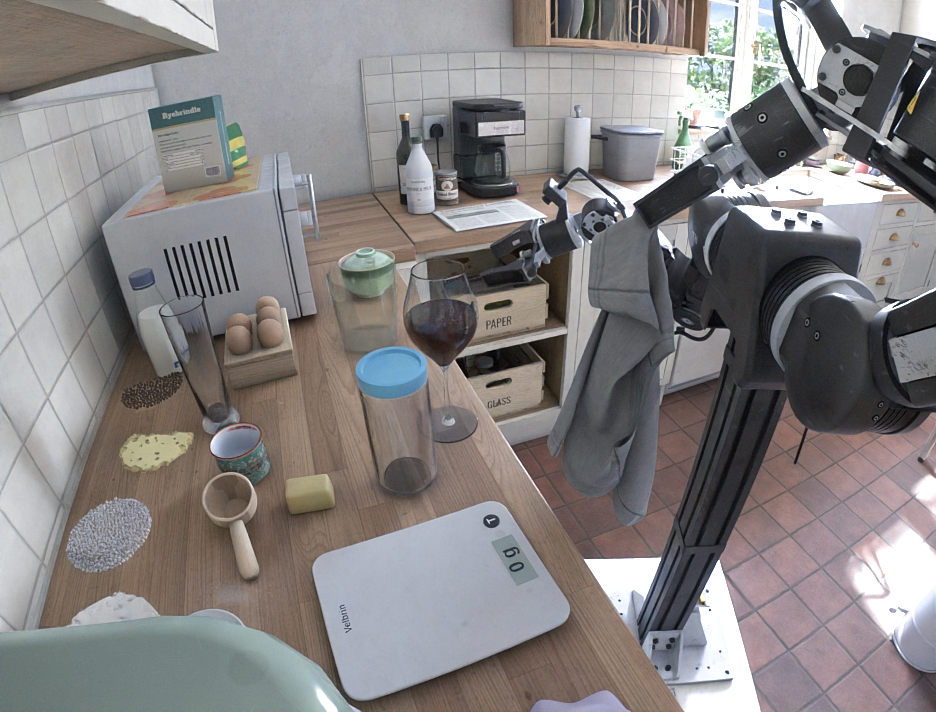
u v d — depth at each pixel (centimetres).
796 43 246.0
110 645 12.0
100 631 12.6
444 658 40.3
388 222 150.8
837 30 24.8
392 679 38.6
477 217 148.3
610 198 73.7
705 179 28.5
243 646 12.7
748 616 128.6
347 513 57.2
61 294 65.9
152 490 59.5
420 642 41.7
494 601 45.2
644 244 40.4
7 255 51.1
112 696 10.7
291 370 81.4
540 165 201.4
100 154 87.6
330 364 84.6
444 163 187.7
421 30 160.3
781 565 141.9
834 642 116.1
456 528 53.0
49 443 55.1
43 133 62.5
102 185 87.9
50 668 11.0
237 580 48.7
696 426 203.5
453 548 50.8
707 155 32.4
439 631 42.6
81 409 66.7
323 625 44.8
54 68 43.1
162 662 11.8
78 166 76.2
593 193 174.3
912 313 24.6
